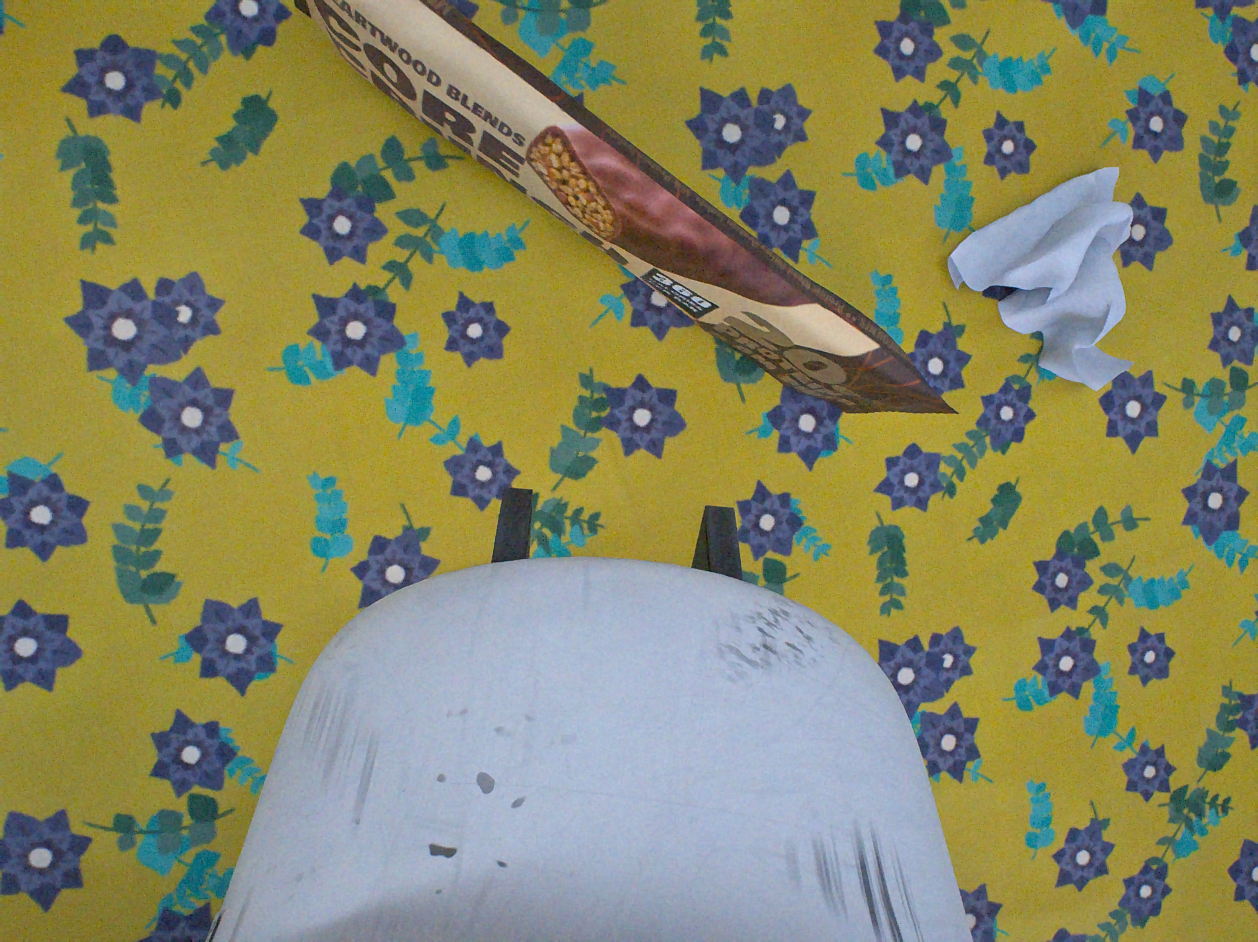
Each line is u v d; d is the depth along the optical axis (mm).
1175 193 299
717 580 104
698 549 136
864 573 287
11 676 239
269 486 249
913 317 284
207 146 239
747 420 275
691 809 79
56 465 238
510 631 93
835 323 217
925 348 285
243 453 247
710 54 265
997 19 282
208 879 253
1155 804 316
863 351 219
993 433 292
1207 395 308
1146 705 312
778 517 280
